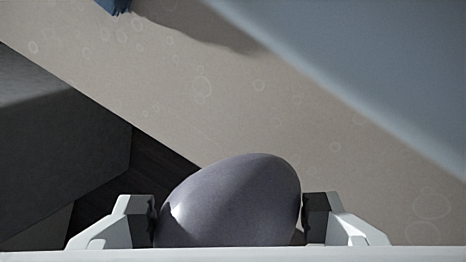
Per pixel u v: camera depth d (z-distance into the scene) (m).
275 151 0.252
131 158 1.473
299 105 0.234
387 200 0.236
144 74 0.268
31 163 1.045
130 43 0.263
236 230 0.167
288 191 0.179
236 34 0.233
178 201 0.178
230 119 0.255
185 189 0.181
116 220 0.168
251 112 0.248
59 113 1.065
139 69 0.268
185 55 0.251
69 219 1.578
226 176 0.176
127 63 0.270
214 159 0.272
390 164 0.227
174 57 0.254
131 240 0.180
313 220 0.174
